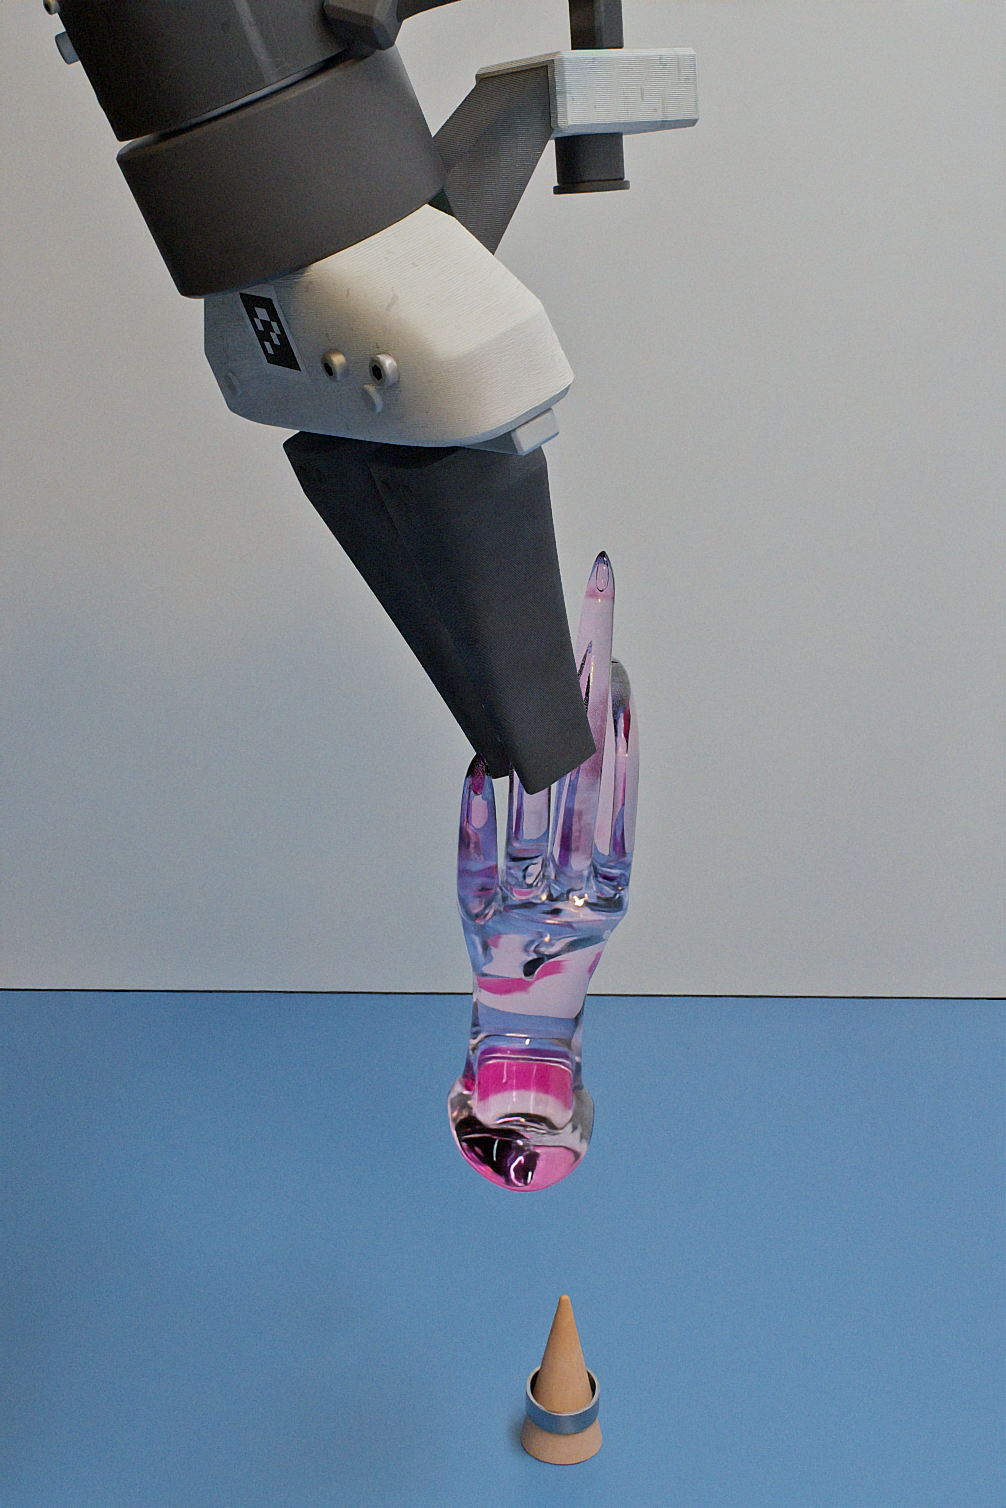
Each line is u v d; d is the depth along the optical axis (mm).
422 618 416
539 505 380
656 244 823
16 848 899
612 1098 811
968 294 829
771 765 889
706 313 831
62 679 876
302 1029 877
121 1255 682
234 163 342
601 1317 646
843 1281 671
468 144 381
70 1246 688
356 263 346
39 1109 794
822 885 905
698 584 864
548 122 383
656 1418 592
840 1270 678
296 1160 753
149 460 848
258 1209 715
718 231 821
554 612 401
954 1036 878
